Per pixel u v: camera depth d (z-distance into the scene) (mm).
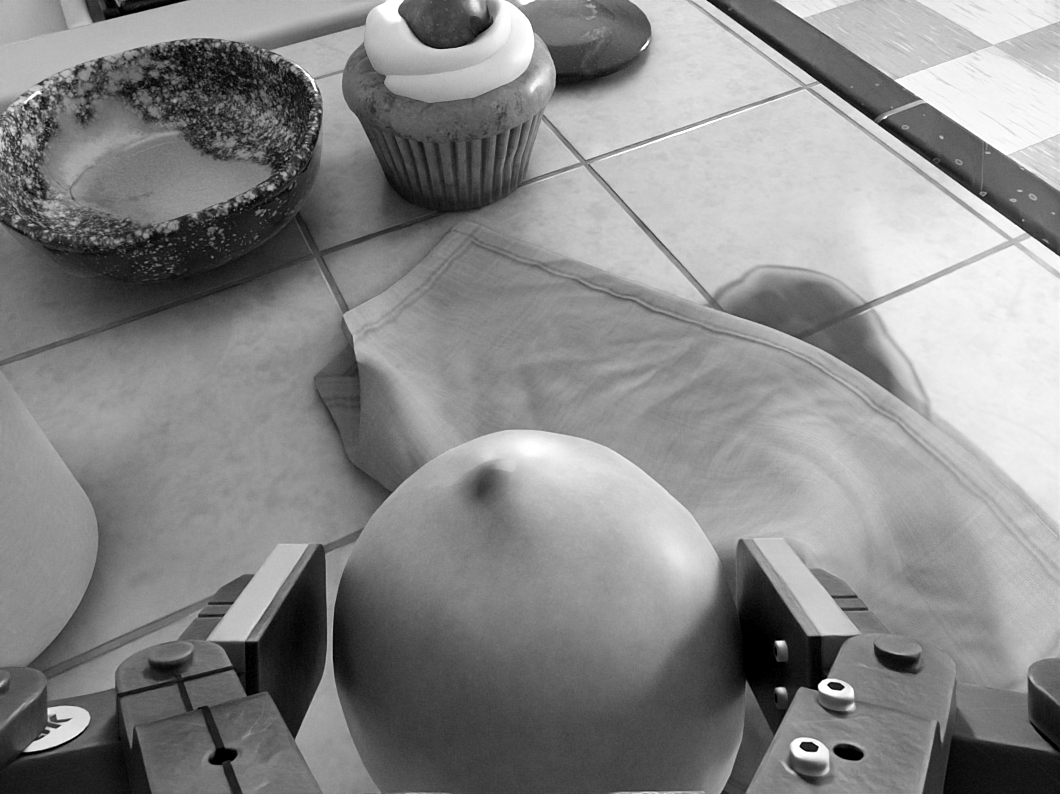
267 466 253
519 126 303
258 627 115
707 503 226
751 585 137
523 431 153
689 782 124
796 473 219
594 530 129
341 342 285
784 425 242
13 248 321
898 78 1967
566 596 122
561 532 129
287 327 290
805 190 332
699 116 367
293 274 308
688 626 125
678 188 335
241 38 421
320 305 297
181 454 257
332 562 232
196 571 231
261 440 259
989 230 314
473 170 310
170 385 275
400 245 317
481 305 291
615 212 326
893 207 324
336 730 202
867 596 205
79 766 95
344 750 199
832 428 244
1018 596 218
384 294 289
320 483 248
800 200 328
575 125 365
